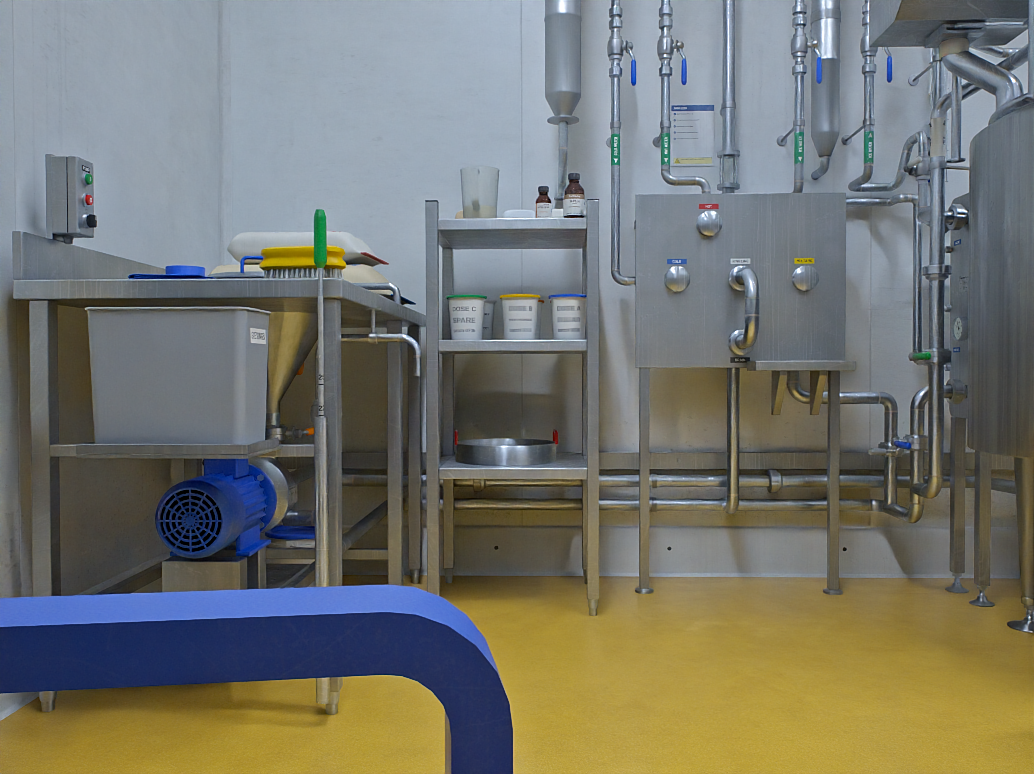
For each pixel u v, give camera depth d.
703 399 3.153
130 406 1.683
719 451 3.154
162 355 1.676
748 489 3.154
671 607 2.730
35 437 1.881
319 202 3.183
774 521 3.153
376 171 3.174
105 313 1.676
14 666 0.353
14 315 1.954
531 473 2.626
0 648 0.352
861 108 3.116
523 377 3.172
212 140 3.097
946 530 3.120
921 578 3.103
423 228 3.173
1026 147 2.009
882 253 3.123
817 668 2.170
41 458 1.882
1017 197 2.034
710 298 2.879
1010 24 2.336
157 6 2.666
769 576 3.129
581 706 1.927
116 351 1.679
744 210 2.870
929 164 2.629
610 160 3.147
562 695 1.993
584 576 3.031
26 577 1.998
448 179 3.167
